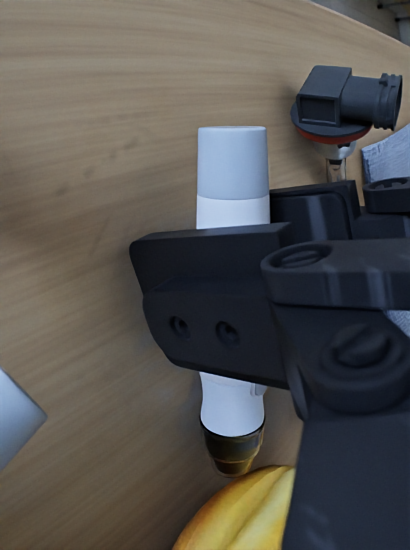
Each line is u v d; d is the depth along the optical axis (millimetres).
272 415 156
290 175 157
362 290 52
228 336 78
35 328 85
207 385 109
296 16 159
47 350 87
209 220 94
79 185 91
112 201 98
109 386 100
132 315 104
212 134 87
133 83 100
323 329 52
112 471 101
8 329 80
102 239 97
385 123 129
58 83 85
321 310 57
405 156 260
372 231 89
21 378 83
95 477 97
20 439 53
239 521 112
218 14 122
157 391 112
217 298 74
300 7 162
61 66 85
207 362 84
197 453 125
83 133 91
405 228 88
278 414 159
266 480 126
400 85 139
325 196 91
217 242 79
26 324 83
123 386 103
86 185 92
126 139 100
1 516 78
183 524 122
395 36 3322
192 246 84
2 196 78
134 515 107
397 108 141
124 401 103
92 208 94
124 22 96
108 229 98
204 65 119
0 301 79
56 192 87
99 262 96
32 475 84
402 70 280
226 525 109
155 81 105
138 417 107
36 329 85
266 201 94
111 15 93
